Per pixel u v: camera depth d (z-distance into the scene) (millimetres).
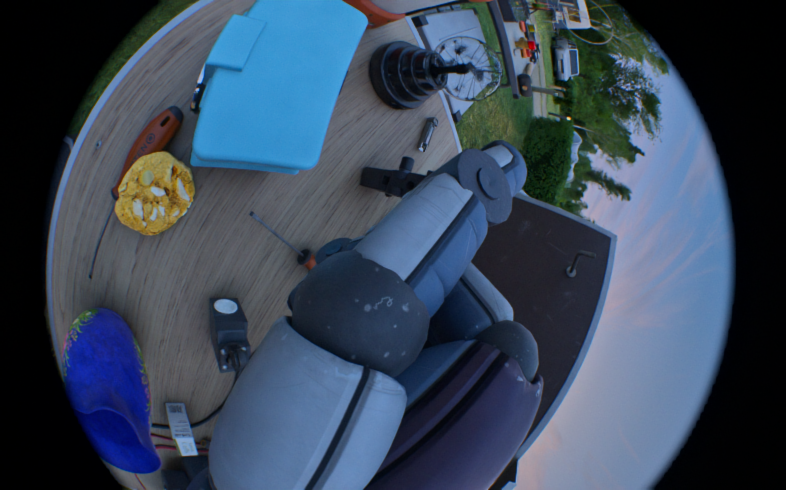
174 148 88
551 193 2506
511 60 443
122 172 51
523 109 2802
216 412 180
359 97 185
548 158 2811
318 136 97
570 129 2738
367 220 274
